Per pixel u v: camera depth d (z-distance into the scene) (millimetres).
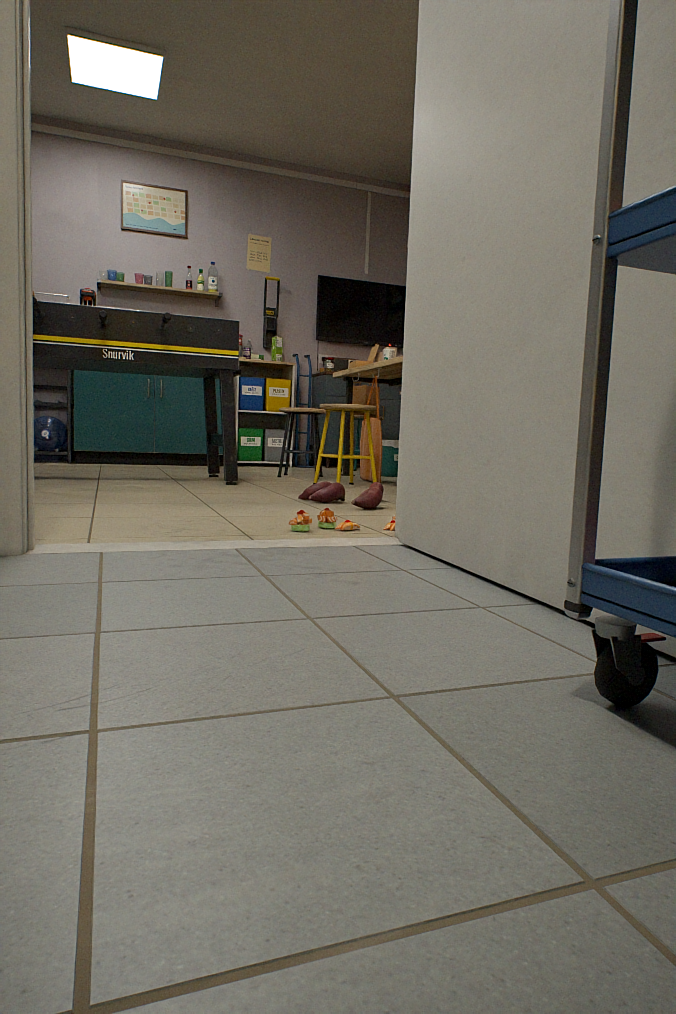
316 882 400
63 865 407
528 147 1146
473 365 1328
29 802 474
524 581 1152
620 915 382
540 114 1113
